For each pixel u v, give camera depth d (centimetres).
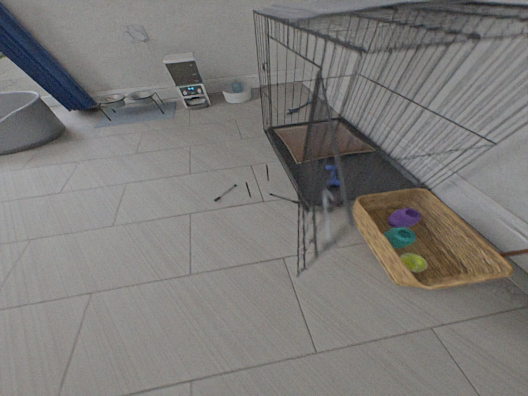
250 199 77.6
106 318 52.0
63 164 101.0
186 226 70.7
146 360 45.6
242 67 143.8
